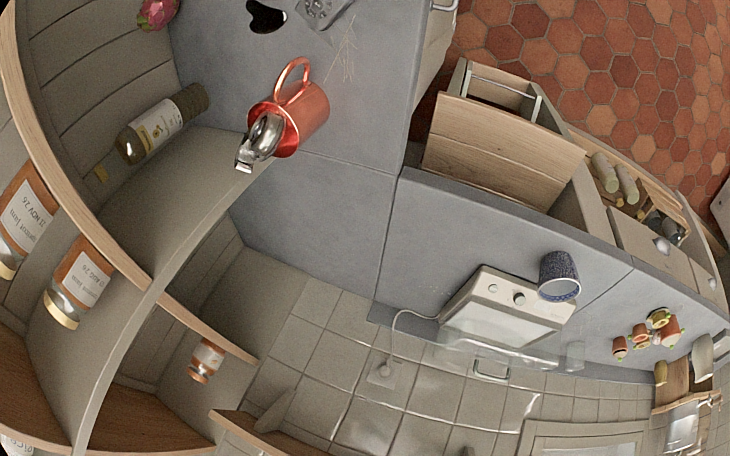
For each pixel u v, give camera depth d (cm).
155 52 30.8
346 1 21.9
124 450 17.0
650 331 41.8
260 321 70.9
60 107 16.4
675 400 33.4
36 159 7.5
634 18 37.8
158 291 26.0
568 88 77.7
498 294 47.8
